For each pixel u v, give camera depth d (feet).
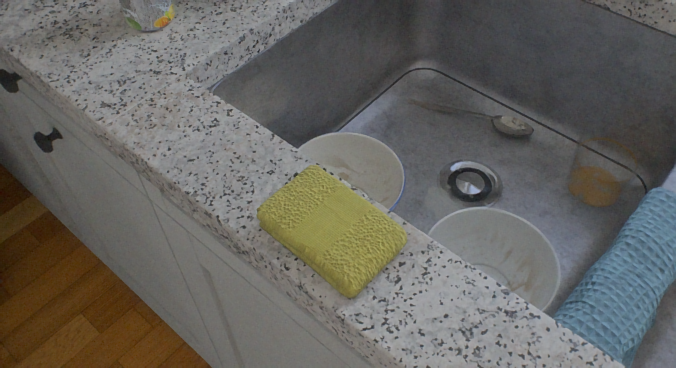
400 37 2.933
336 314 1.401
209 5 2.196
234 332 2.994
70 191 3.768
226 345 3.201
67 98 1.895
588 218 2.517
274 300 2.092
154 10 2.037
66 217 4.676
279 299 2.044
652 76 2.363
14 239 5.189
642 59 2.351
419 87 3.055
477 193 2.615
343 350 1.905
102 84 1.930
